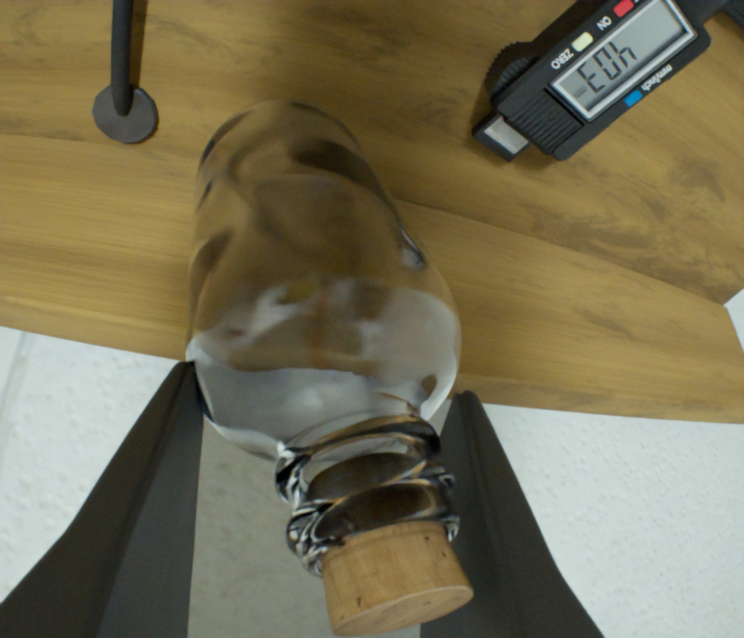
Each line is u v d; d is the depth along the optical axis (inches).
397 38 4.85
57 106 5.21
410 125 5.90
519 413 7.10
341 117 5.79
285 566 4.98
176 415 2.12
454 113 5.72
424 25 4.69
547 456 6.85
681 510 7.12
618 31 4.00
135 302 4.79
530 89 4.78
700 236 7.35
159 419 2.06
